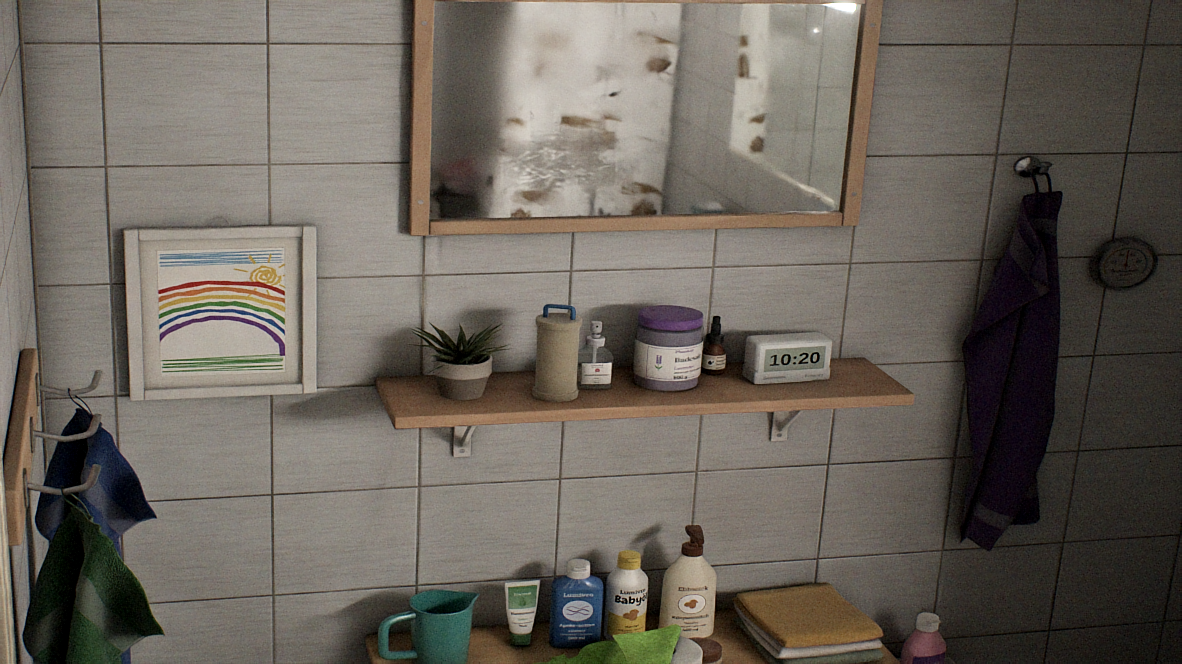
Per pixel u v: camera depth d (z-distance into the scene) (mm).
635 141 2442
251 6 2275
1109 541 2875
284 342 2435
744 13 2412
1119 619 2935
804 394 2469
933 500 2771
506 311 2501
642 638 2458
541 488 2611
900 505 2761
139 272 2348
